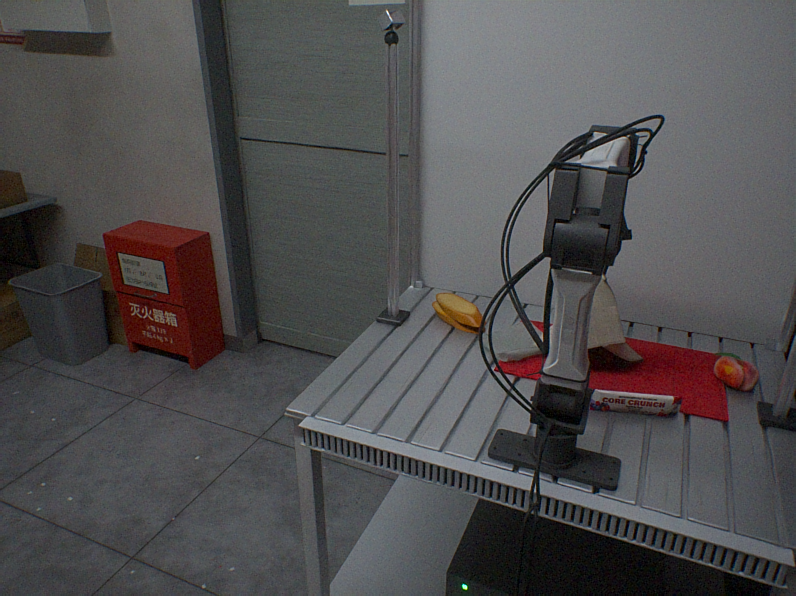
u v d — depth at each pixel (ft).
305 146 8.003
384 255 8.156
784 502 3.031
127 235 8.492
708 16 3.774
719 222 4.200
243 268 8.928
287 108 7.893
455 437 3.462
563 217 2.661
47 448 7.377
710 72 3.882
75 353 8.940
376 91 7.304
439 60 4.496
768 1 3.637
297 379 8.700
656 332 4.562
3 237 10.626
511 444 3.355
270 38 7.608
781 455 3.340
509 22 4.214
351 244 8.305
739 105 3.892
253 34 7.683
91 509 6.498
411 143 4.765
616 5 3.935
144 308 8.843
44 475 6.963
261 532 6.209
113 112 8.530
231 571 5.791
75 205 9.598
